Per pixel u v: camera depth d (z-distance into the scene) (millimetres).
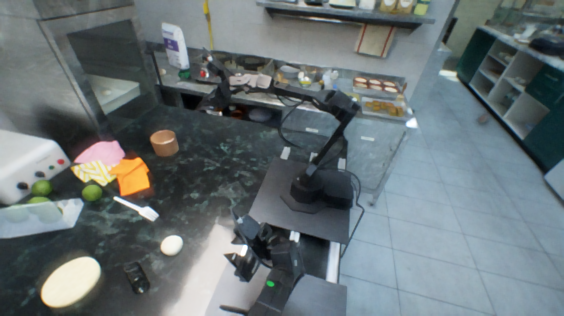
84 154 1139
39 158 1205
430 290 1566
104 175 1030
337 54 1989
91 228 845
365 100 1741
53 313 645
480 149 2859
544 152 2562
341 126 703
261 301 344
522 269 1715
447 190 2292
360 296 1514
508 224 2019
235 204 963
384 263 1692
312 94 701
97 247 793
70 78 1158
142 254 783
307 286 701
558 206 2211
